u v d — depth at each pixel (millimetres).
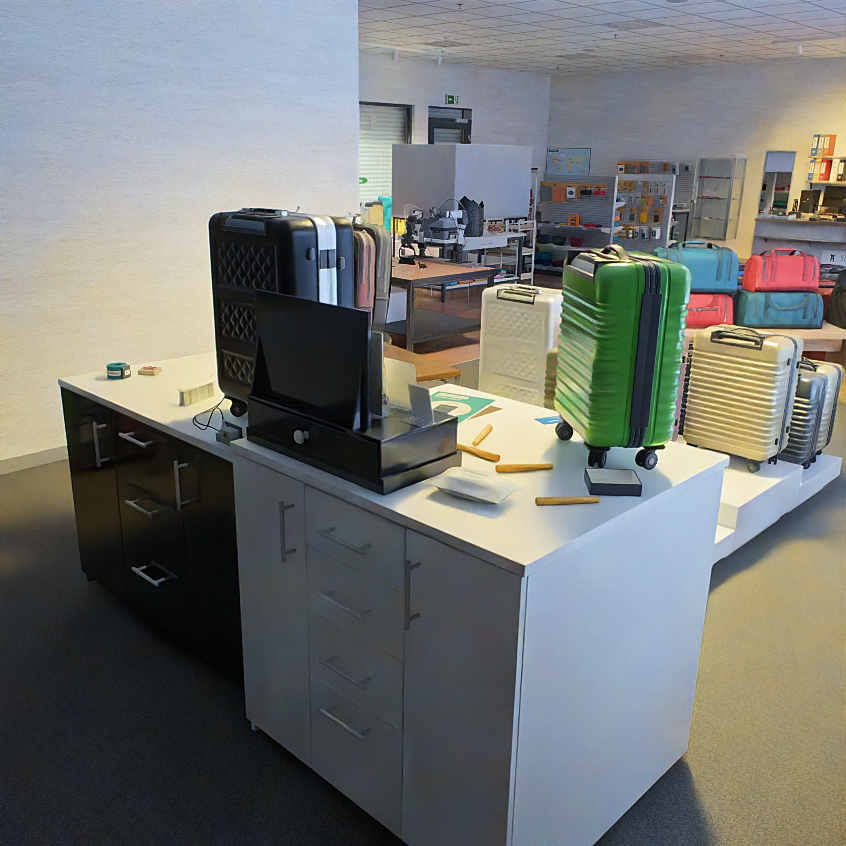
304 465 2151
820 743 2648
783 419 4022
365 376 1981
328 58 5645
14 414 4675
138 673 2937
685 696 2447
